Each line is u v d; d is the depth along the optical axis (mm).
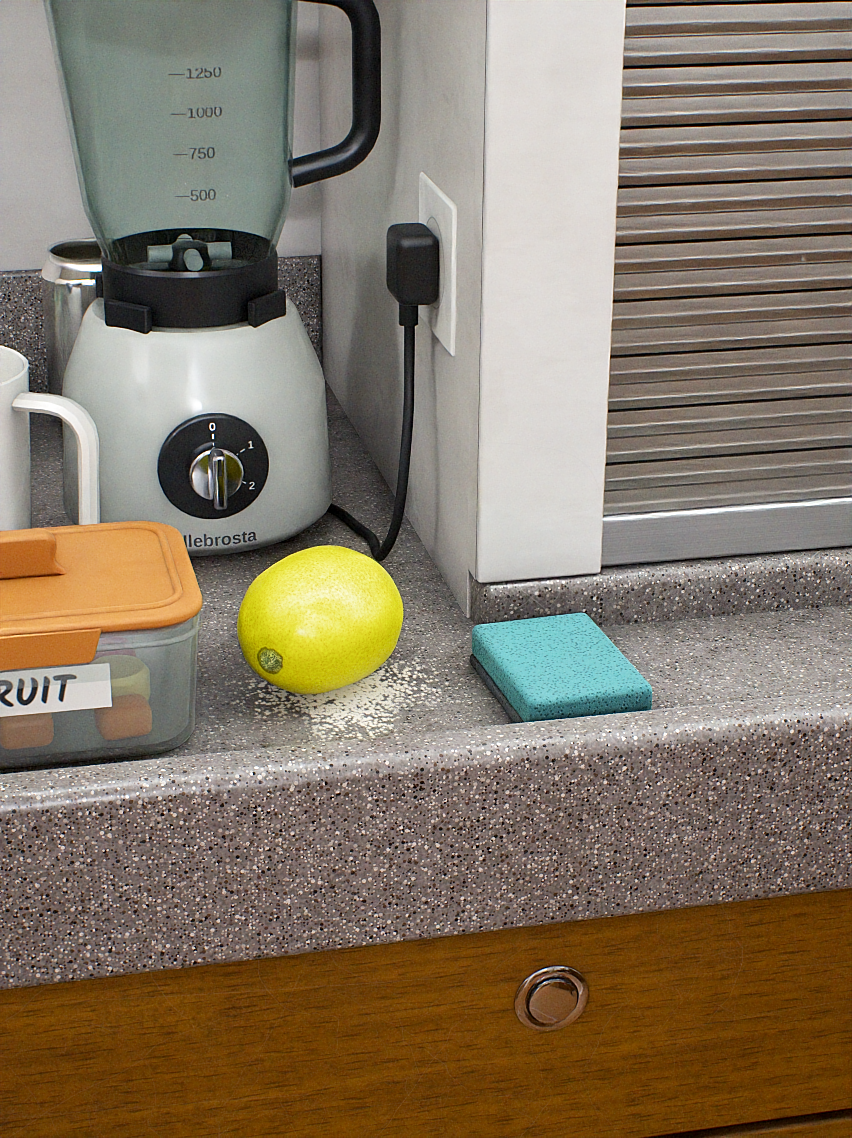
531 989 1042
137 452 1211
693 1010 1072
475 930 1006
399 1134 1061
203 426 1198
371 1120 1054
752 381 1141
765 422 1152
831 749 1010
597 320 1096
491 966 1034
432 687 1094
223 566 1237
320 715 1064
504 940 1029
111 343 1211
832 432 1164
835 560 1183
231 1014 1011
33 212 1475
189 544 1225
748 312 1124
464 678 1104
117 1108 1017
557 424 1114
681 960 1058
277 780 951
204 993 1003
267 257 1223
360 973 1018
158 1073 1014
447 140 1127
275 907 975
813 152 1098
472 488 1136
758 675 1110
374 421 1388
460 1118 1066
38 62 1437
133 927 963
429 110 1162
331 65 1434
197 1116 1029
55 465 1388
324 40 1452
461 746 972
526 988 1041
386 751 966
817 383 1150
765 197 1101
